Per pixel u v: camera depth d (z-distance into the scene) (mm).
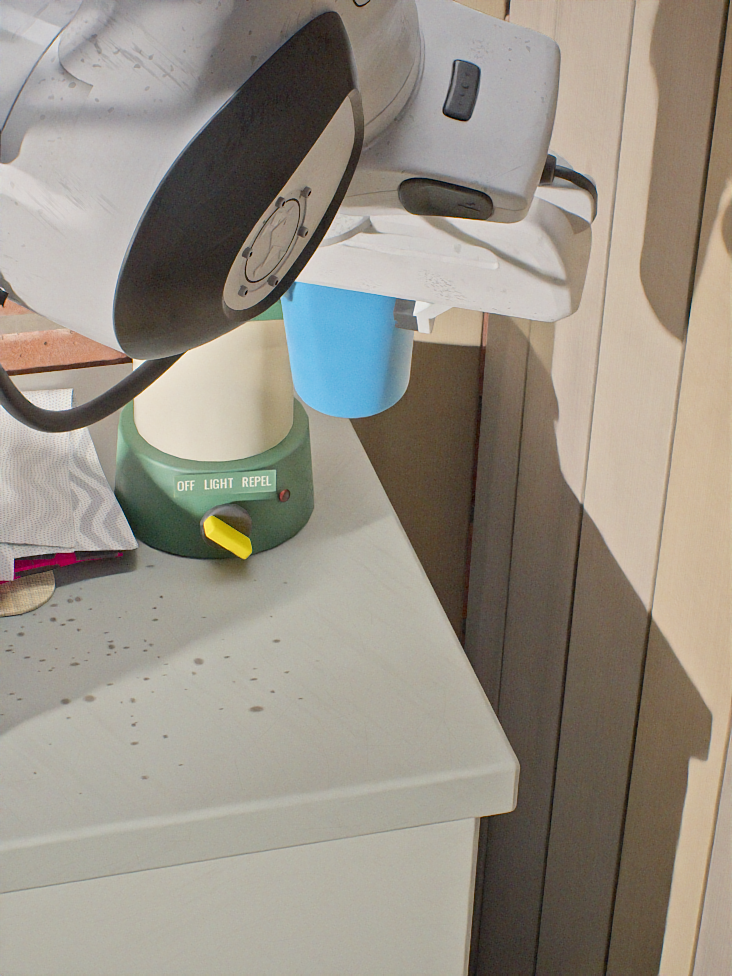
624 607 1192
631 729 1204
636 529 1161
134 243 618
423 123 742
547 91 757
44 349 1298
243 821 991
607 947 1291
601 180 1148
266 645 1082
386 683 1061
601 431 1194
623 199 1123
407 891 1059
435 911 1071
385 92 722
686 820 1143
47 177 622
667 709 1150
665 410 1103
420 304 891
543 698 1344
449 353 1370
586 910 1315
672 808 1160
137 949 1033
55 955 1022
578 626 1268
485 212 753
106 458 1212
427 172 738
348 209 757
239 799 991
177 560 1137
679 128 1044
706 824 1117
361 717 1040
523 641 1369
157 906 1022
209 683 1057
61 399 1195
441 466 1415
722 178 1005
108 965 1034
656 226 1086
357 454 1223
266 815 993
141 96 617
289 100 633
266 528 1139
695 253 1047
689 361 1067
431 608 1111
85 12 623
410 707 1047
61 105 621
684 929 1164
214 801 989
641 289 1114
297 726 1033
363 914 1059
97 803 986
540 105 754
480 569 1441
